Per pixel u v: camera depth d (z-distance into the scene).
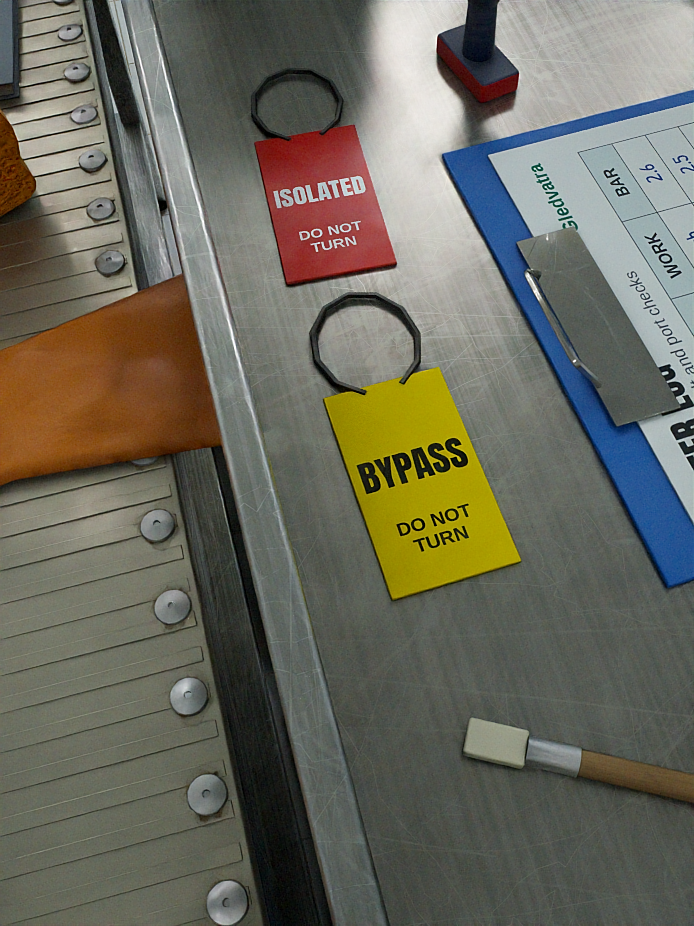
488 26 0.434
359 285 0.401
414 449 0.358
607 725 0.307
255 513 0.283
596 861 0.287
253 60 0.475
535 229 0.406
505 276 0.398
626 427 0.358
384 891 0.285
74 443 0.437
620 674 0.315
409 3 0.492
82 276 0.500
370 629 0.326
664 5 0.484
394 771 0.303
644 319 0.381
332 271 0.402
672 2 0.485
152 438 0.436
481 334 0.386
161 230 1.260
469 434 0.363
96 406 0.443
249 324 0.393
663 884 0.283
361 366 0.380
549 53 0.469
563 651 0.320
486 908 0.282
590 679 0.315
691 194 0.413
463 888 0.285
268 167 0.434
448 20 0.484
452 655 0.321
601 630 0.323
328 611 0.330
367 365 0.380
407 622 0.327
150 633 0.401
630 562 0.334
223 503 1.056
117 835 0.361
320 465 0.359
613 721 0.308
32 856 0.359
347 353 0.384
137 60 0.388
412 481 0.351
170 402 0.442
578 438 0.360
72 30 0.597
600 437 0.356
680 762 0.300
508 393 0.371
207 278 0.328
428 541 0.339
